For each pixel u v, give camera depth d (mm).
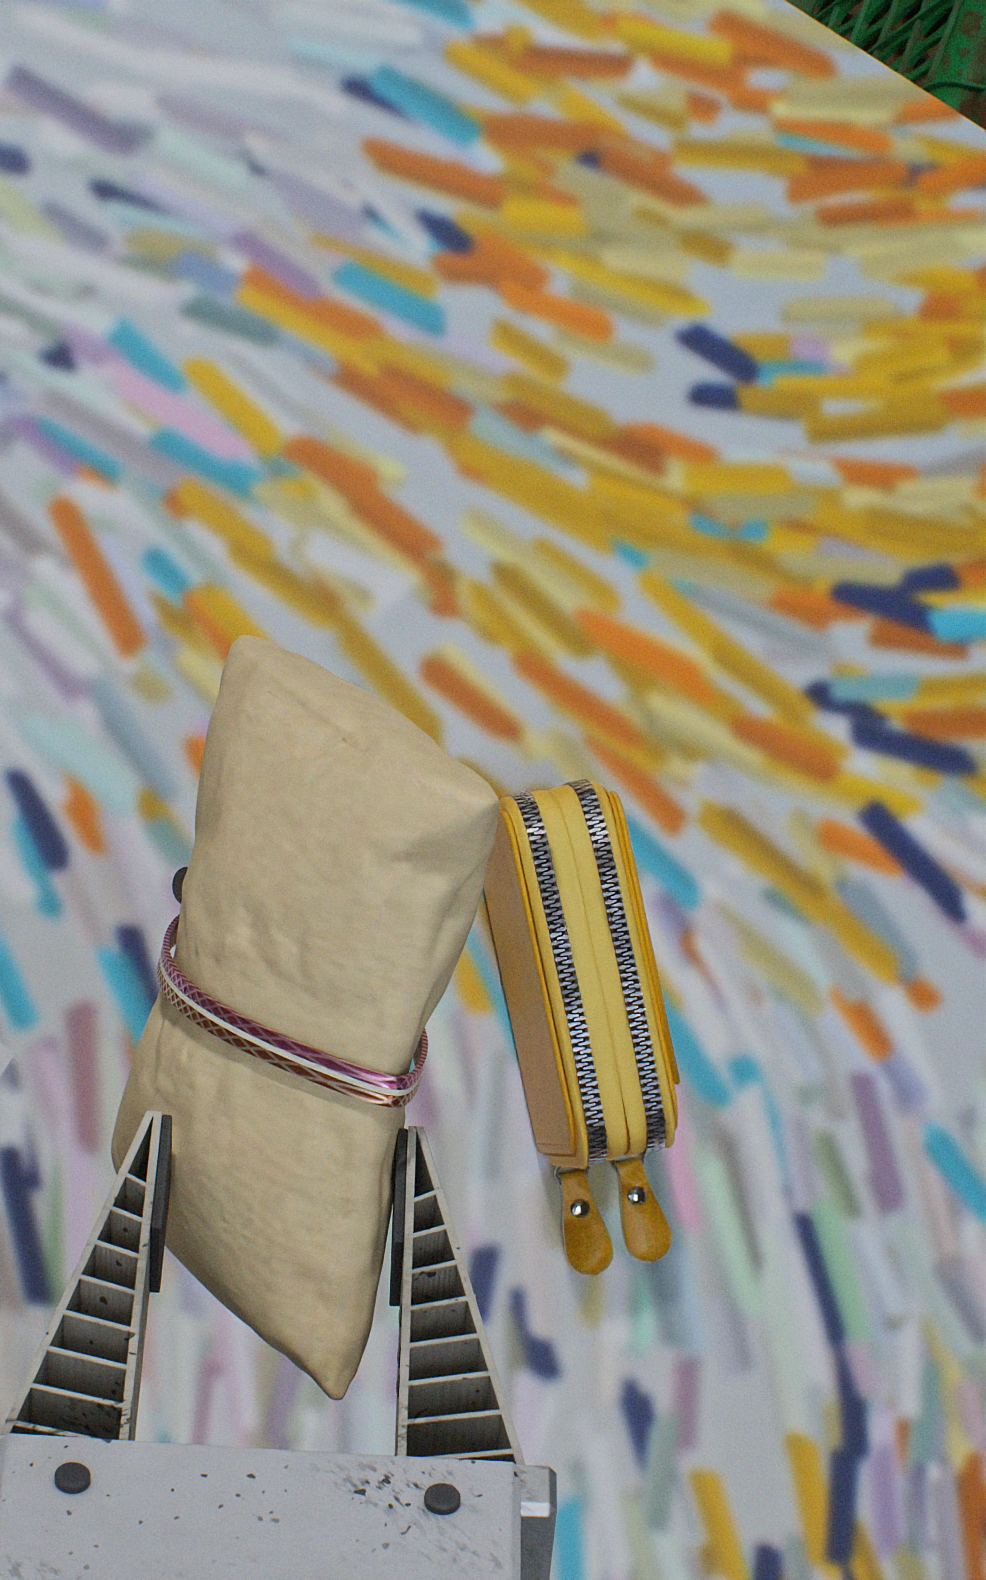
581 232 1159
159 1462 673
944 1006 1158
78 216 1138
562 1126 1082
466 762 1142
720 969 1149
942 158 1177
